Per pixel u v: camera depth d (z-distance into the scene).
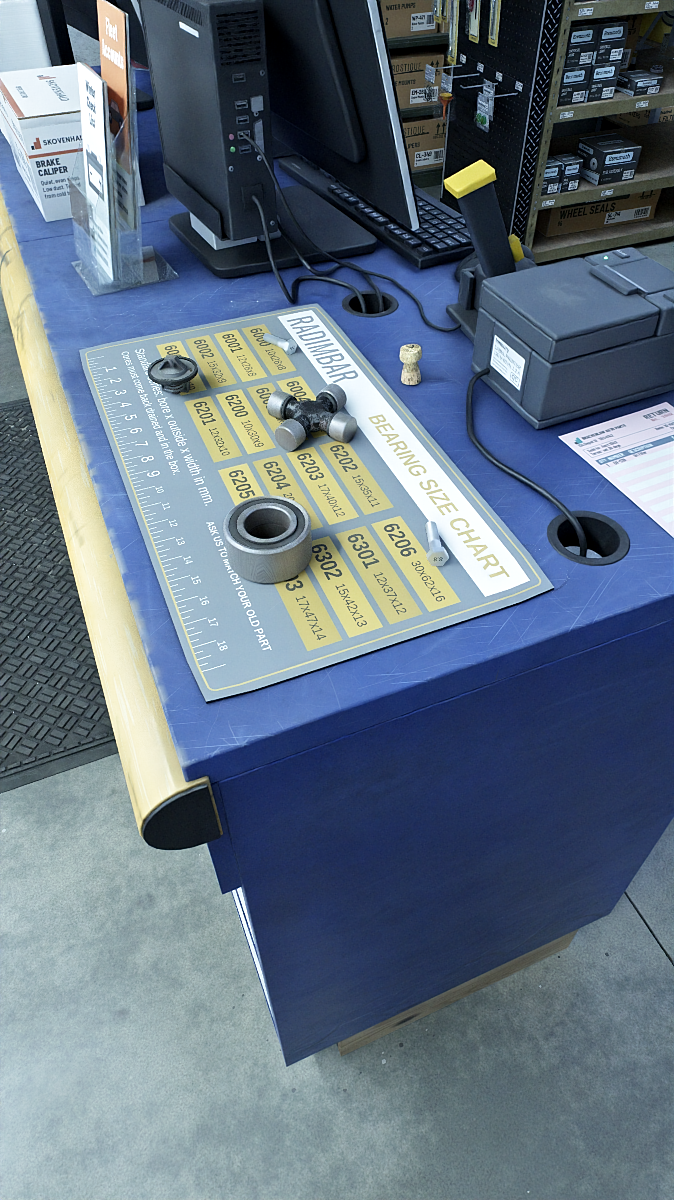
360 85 0.834
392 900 0.862
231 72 0.839
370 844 0.732
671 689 0.763
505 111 2.956
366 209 1.120
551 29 2.650
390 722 0.589
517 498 0.711
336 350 0.887
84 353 0.881
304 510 0.639
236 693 0.557
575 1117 1.233
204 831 0.578
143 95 1.526
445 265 1.044
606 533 0.692
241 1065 1.282
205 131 0.912
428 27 3.510
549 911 1.169
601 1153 1.202
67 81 1.163
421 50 3.643
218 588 0.629
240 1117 1.232
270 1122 1.228
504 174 3.074
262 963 0.837
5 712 1.751
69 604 1.978
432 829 0.767
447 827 0.779
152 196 1.210
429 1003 1.280
